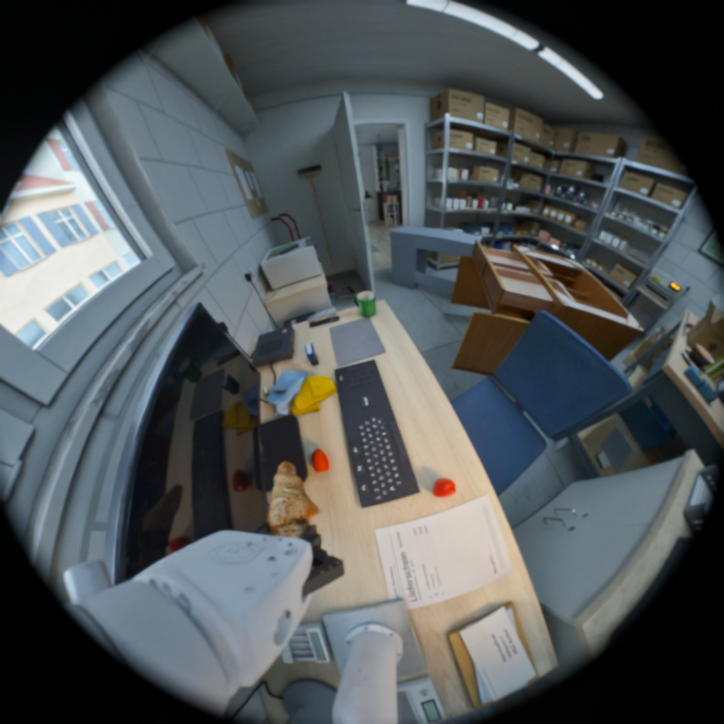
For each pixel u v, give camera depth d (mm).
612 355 578
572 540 278
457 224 2323
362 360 659
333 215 1973
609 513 244
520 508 701
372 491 382
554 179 1439
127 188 219
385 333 728
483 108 806
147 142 191
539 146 1014
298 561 85
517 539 496
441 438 448
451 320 1766
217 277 642
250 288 970
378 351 669
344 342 725
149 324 284
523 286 866
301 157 1354
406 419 500
